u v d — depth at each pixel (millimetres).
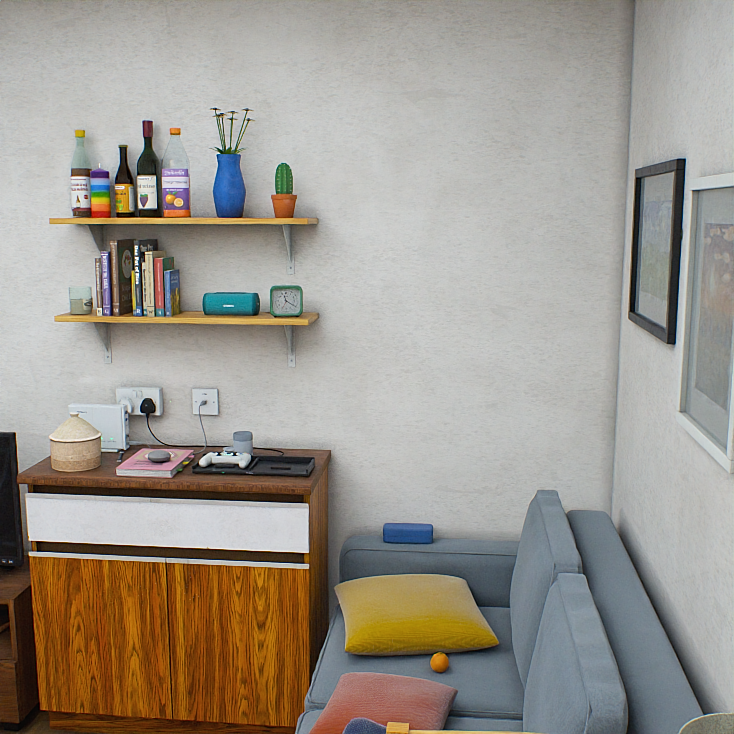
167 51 2862
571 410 2921
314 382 2992
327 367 2979
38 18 2886
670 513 2121
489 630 2500
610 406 2906
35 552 2755
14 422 3124
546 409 2928
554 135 2786
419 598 2598
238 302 2834
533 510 2643
